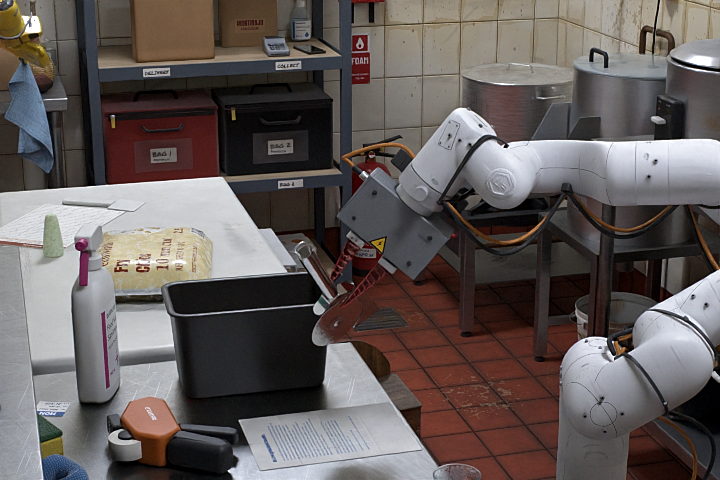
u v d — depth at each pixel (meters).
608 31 4.870
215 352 2.064
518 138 4.549
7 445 1.381
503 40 5.256
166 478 1.847
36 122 4.205
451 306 4.896
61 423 2.012
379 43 5.124
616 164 1.729
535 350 4.403
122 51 4.714
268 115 4.685
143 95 4.783
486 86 4.541
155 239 2.663
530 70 4.644
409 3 5.108
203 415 2.038
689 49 3.278
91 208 3.113
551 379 4.273
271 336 2.076
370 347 3.435
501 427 3.945
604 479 1.785
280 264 2.743
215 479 1.844
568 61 5.232
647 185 1.722
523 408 4.067
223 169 4.770
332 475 1.855
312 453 1.917
